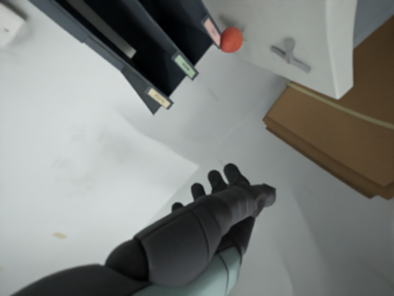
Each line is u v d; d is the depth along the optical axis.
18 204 0.852
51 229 0.993
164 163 1.098
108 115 0.812
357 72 0.813
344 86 0.297
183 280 0.085
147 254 0.083
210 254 0.096
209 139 1.160
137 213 1.221
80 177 0.907
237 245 0.124
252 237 0.929
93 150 0.865
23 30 0.593
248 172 1.057
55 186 0.877
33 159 0.777
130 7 0.414
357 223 0.760
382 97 0.754
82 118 0.773
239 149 1.139
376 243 0.728
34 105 0.685
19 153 0.746
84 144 0.832
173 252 0.086
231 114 1.132
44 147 0.770
